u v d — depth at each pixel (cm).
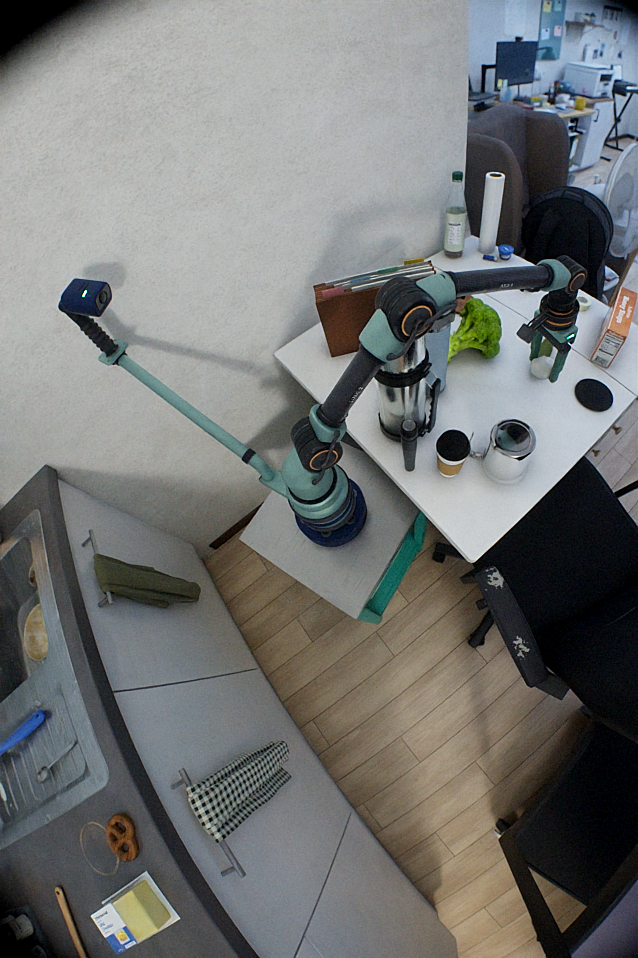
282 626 135.0
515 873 61.8
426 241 98.6
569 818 74.6
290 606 137.8
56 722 46.8
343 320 77.6
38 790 41.7
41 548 61.9
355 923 50.3
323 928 44.0
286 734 97.0
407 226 90.1
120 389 74.7
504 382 75.6
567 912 71.1
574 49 170.4
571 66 175.2
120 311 62.0
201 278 68.4
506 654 115.4
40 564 60.2
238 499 139.8
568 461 65.2
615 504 82.0
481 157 86.9
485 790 97.6
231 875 41.7
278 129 52.4
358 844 78.0
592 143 225.6
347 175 68.3
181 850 37.5
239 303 79.2
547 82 193.5
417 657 121.3
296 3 33.6
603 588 75.3
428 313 37.0
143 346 71.2
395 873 78.0
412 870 89.6
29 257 43.2
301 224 72.4
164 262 60.7
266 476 68.3
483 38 145.3
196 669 82.2
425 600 129.2
